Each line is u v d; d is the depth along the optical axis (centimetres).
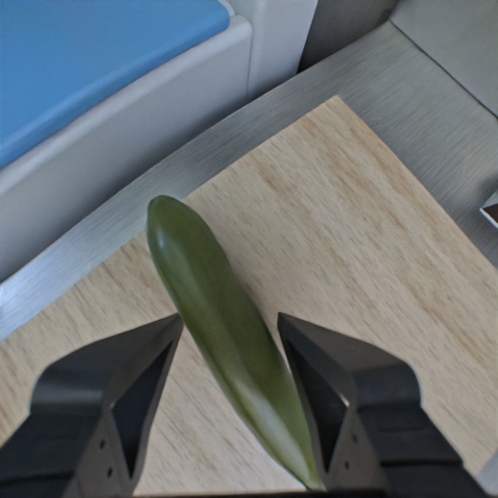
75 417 5.9
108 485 6.3
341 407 9.3
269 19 17.5
